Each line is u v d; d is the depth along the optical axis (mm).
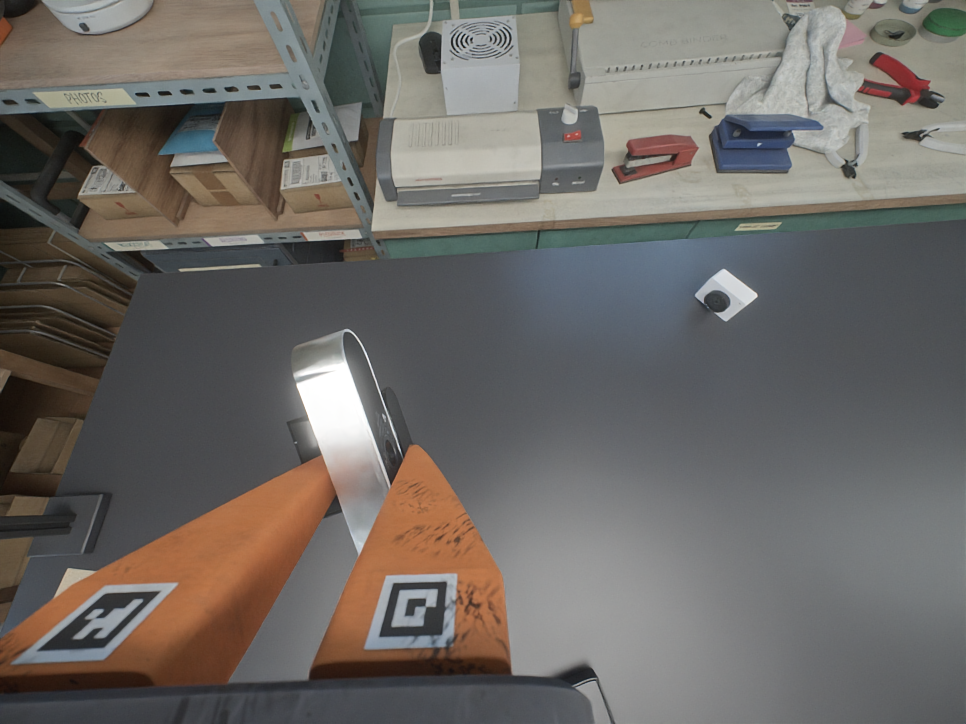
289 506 123
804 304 447
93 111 963
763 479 374
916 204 592
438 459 398
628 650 327
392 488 134
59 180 1212
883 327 431
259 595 103
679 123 667
